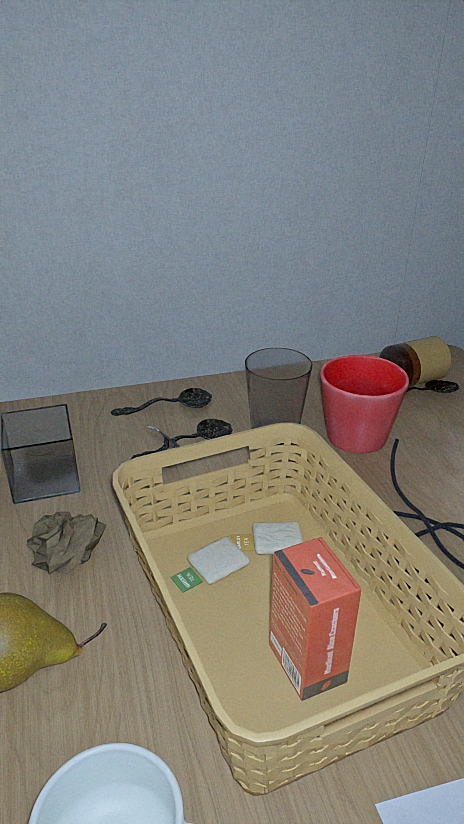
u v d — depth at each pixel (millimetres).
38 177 1018
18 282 1093
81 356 1193
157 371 1251
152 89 997
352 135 1116
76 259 1098
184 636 492
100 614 634
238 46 999
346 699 559
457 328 1393
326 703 555
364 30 1036
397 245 1250
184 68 994
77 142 1007
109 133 1012
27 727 540
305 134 1094
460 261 1307
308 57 1033
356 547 712
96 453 850
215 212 1121
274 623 575
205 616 629
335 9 1009
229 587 659
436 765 517
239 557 678
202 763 516
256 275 1202
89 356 1197
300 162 1116
